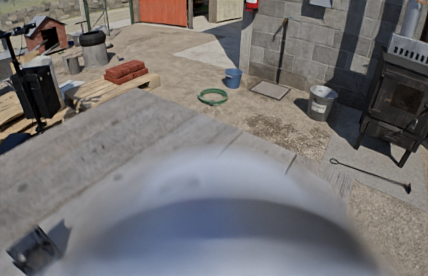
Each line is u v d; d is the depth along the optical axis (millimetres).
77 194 384
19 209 337
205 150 499
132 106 650
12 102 1627
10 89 2727
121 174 431
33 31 3541
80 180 411
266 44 2712
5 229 299
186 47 4130
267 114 2220
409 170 1549
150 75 2610
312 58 2448
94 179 416
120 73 2400
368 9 1850
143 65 2628
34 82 1182
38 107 1294
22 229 306
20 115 1679
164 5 5738
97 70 3189
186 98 2453
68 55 3085
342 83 2359
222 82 2819
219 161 79
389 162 1638
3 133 1504
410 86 1274
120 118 597
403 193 1359
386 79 1364
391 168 1578
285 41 2516
